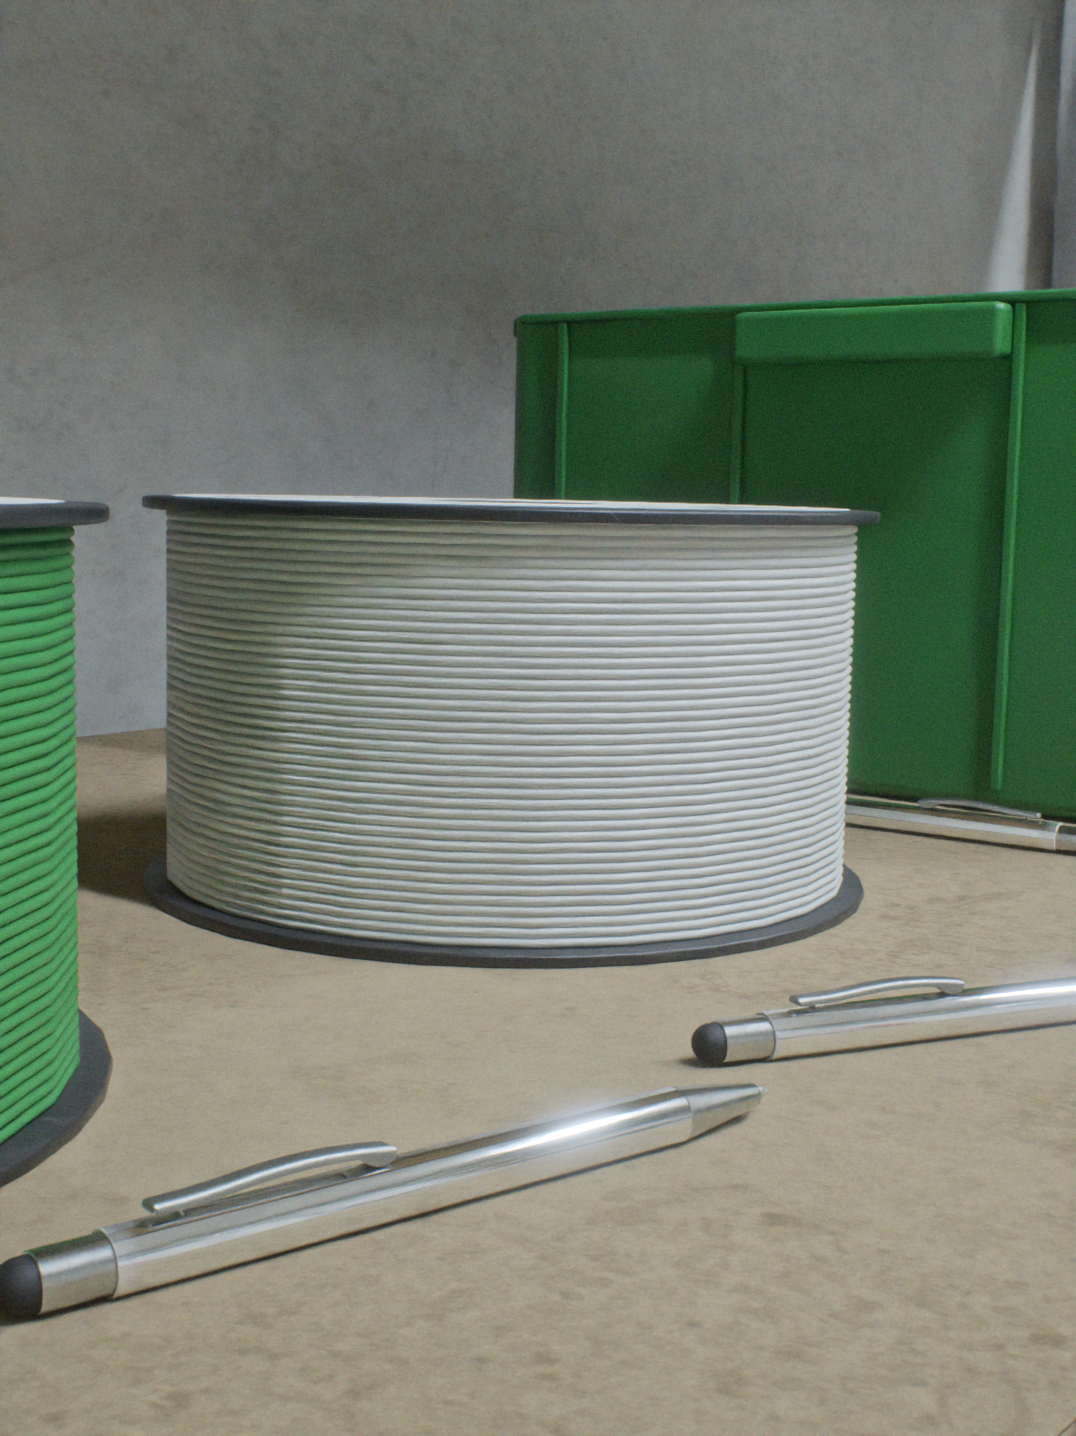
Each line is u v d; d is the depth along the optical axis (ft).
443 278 3.141
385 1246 0.843
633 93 3.492
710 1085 1.001
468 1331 0.760
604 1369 0.730
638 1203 0.900
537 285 3.331
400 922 1.357
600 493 2.301
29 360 2.526
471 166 3.168
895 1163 0.961
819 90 3.988
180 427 2.737
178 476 2.743
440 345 3.151
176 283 2.707
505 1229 0.865
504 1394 0.708
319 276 2.922
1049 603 1.962
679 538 1.340
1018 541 1.977
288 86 2.835
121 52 2.594
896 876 1.680
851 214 4.137
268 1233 0.817
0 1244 0.836
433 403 3.151
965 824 1.847
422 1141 0.978
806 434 2.120
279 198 2.843
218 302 2.770
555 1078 1.087
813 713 1.452
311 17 2.858
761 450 2.157
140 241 2.650
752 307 2.136
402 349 3.081
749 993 1.279
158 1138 0.974
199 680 1.447
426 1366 0.729
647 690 1.345
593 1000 1.253
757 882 1.417
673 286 3.648
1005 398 1.972
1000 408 1.977
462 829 1.340
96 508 0.979
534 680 1.324
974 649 2.018
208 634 1.432
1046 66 4.812
